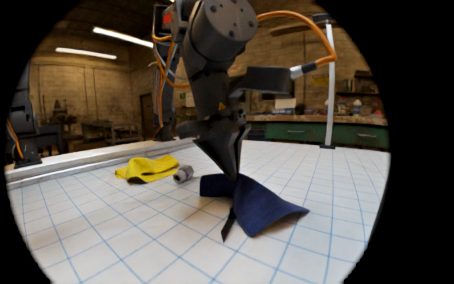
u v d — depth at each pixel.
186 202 0.261
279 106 1.694
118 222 0.211
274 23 3.982
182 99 6.494
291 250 0.154
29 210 0.228
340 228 0.175
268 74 0.167
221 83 0.211
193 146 0.765
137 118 8.695
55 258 0.143
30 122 0.329
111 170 0.441
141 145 0.590
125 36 5.100
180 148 0.702
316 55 3.578
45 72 5.570
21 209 0.227
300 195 0.266
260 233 0.183
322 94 3.691
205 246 0.168
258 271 0.134
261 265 0.140
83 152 0.496
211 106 0.213
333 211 0.211
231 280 0.128
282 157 0.519
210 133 0.210
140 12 5.349
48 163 0.369
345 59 3.200
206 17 0.143
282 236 0.175
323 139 1.088
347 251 0.139
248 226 0.185
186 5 0.197
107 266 0.141
